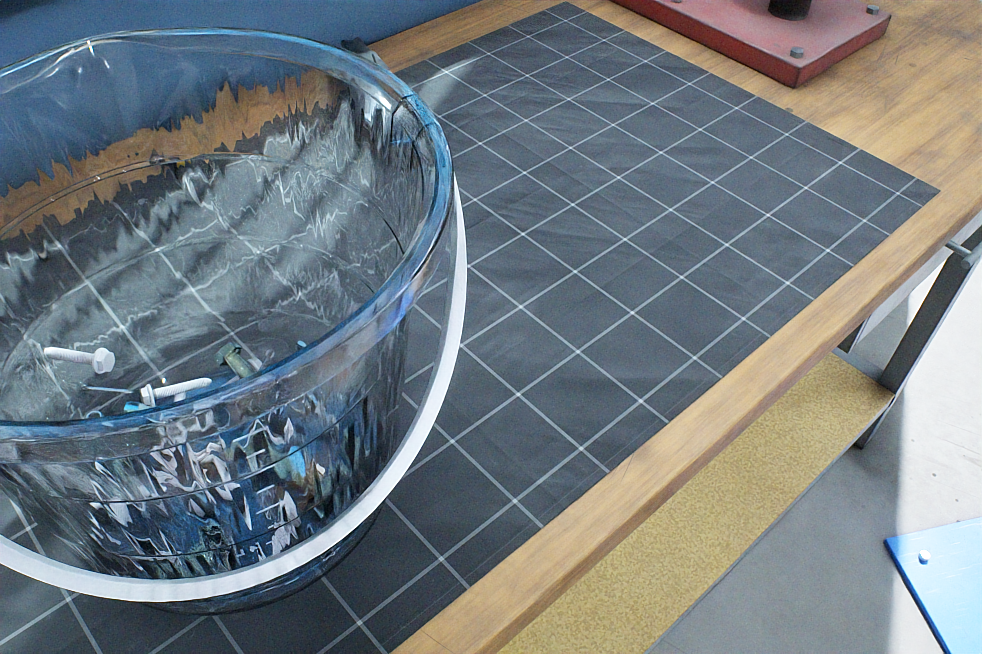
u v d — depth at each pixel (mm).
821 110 937
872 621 1406
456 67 985
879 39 1058
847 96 959
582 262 753
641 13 1082
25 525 561
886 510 1558
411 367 665
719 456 1425
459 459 606
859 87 974
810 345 688
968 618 1396
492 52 1010
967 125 924
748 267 752
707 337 692
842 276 747
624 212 803
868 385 1538
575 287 730
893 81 986
